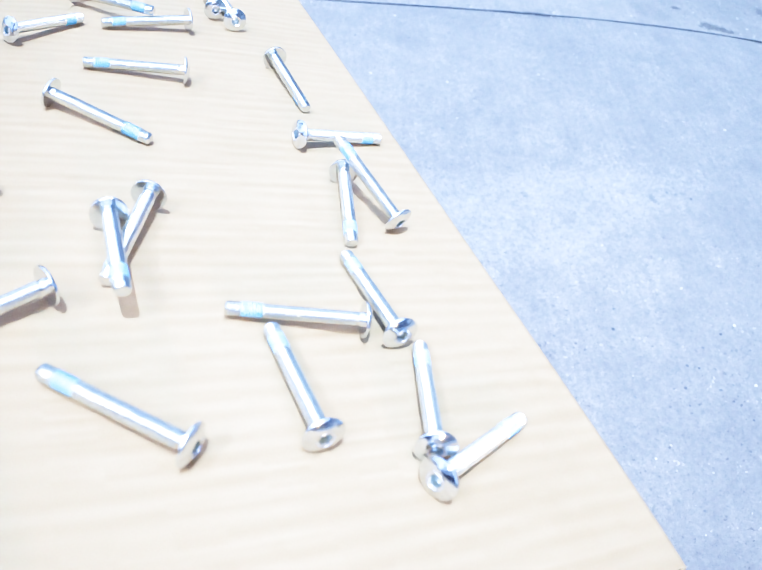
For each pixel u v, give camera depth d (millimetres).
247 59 417
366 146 379
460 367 268
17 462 186
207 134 341
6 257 242
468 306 299
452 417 247
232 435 214
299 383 227
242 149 340
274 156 344
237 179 319
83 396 201
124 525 182
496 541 214
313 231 306
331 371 246
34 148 293
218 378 229
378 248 311
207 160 324
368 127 396
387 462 224
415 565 199
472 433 244
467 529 214
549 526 224
